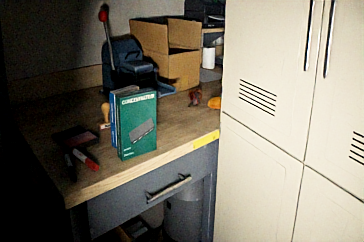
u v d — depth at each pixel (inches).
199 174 41.61
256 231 35.58
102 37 57.54
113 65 48.41
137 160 33.43
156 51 54.85
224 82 38.42
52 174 29.98
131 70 47.26
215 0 65.63
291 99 28.56
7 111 30.49
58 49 51.67
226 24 36.63
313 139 26.70
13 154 31.85
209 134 40.57
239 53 34.96
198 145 39.33
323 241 26.58
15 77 47.20
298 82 27.59
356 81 22.17
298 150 28.48
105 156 33.88
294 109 28.41
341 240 24.77
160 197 36.88
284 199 30.86
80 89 55.50
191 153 39.41
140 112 33.15
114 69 48.55
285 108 29.40
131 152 33.57
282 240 31.67
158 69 55.28
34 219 52.12
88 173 30.58
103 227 31.39
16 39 46.07
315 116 26.23
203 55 73.73
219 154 41.32
